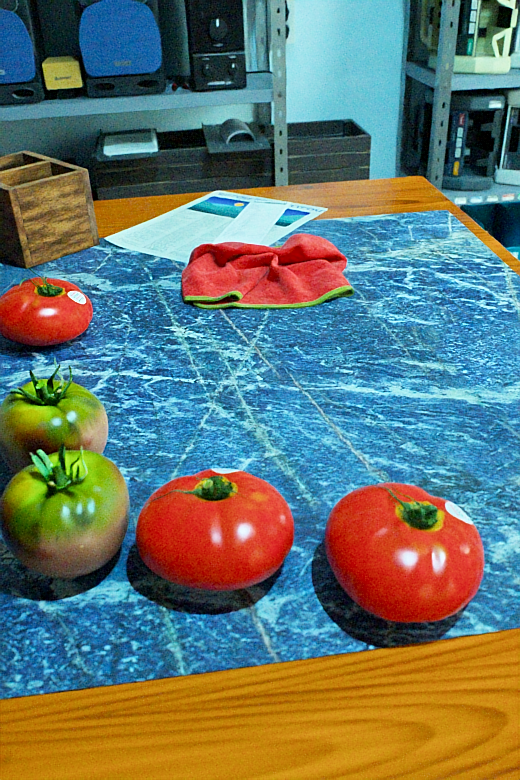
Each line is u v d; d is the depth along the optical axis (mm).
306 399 638
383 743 366
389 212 1056
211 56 1752
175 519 436
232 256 870
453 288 823
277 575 464
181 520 434
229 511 434
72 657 416
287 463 562
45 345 724
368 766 356
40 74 1756
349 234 982
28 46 1690
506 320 751
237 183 1970
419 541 408
